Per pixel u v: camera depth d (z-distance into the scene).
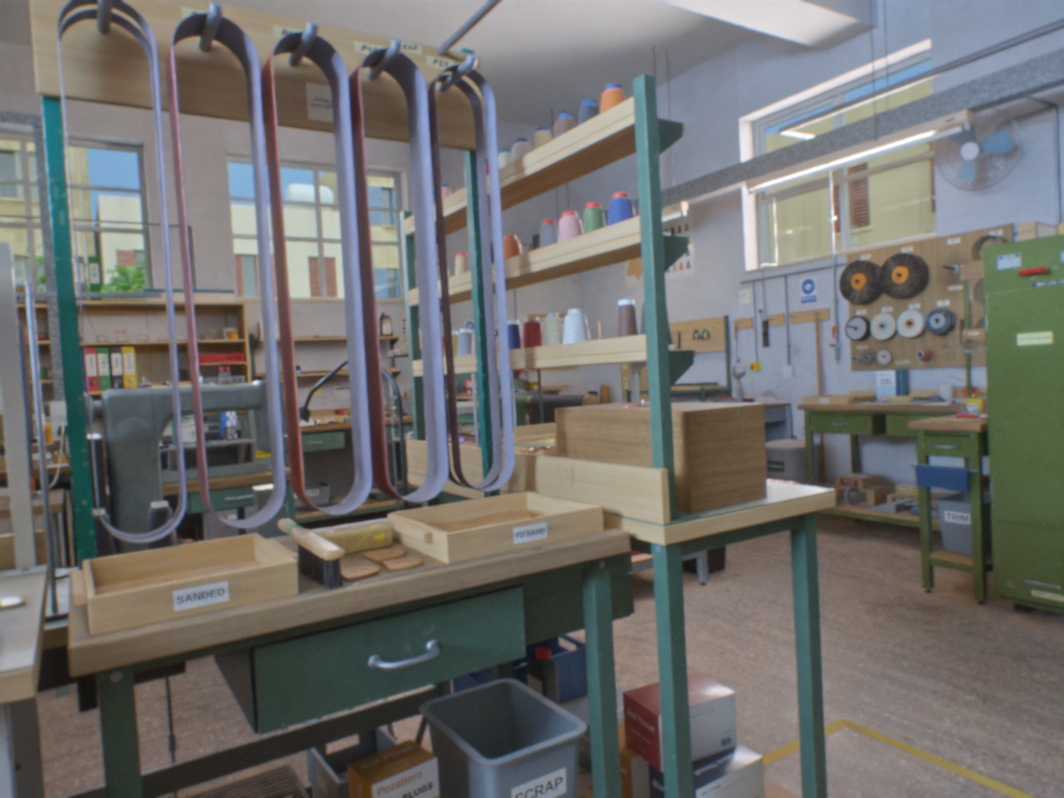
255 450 3.455
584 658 2.291
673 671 1.396
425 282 1.588
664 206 6.028
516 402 4.957
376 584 1.128
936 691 2.581
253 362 6.184
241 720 2.658
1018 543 3.225
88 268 5.377
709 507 1.460
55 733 2.637
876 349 5.152
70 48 1.296
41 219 3.376
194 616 1.016
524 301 7.684
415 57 1.643
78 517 1.319
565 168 1.645
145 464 1.730
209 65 1.417
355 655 1.143
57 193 1.302
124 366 5.494
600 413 1.659
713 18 5.579
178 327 5.943
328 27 1.539
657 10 5.405
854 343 5.293
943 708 2.455
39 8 1.272
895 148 4.364
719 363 6.464
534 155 1.654
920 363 4.893
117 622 0.971
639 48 6.030
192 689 2.960
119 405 1.702
